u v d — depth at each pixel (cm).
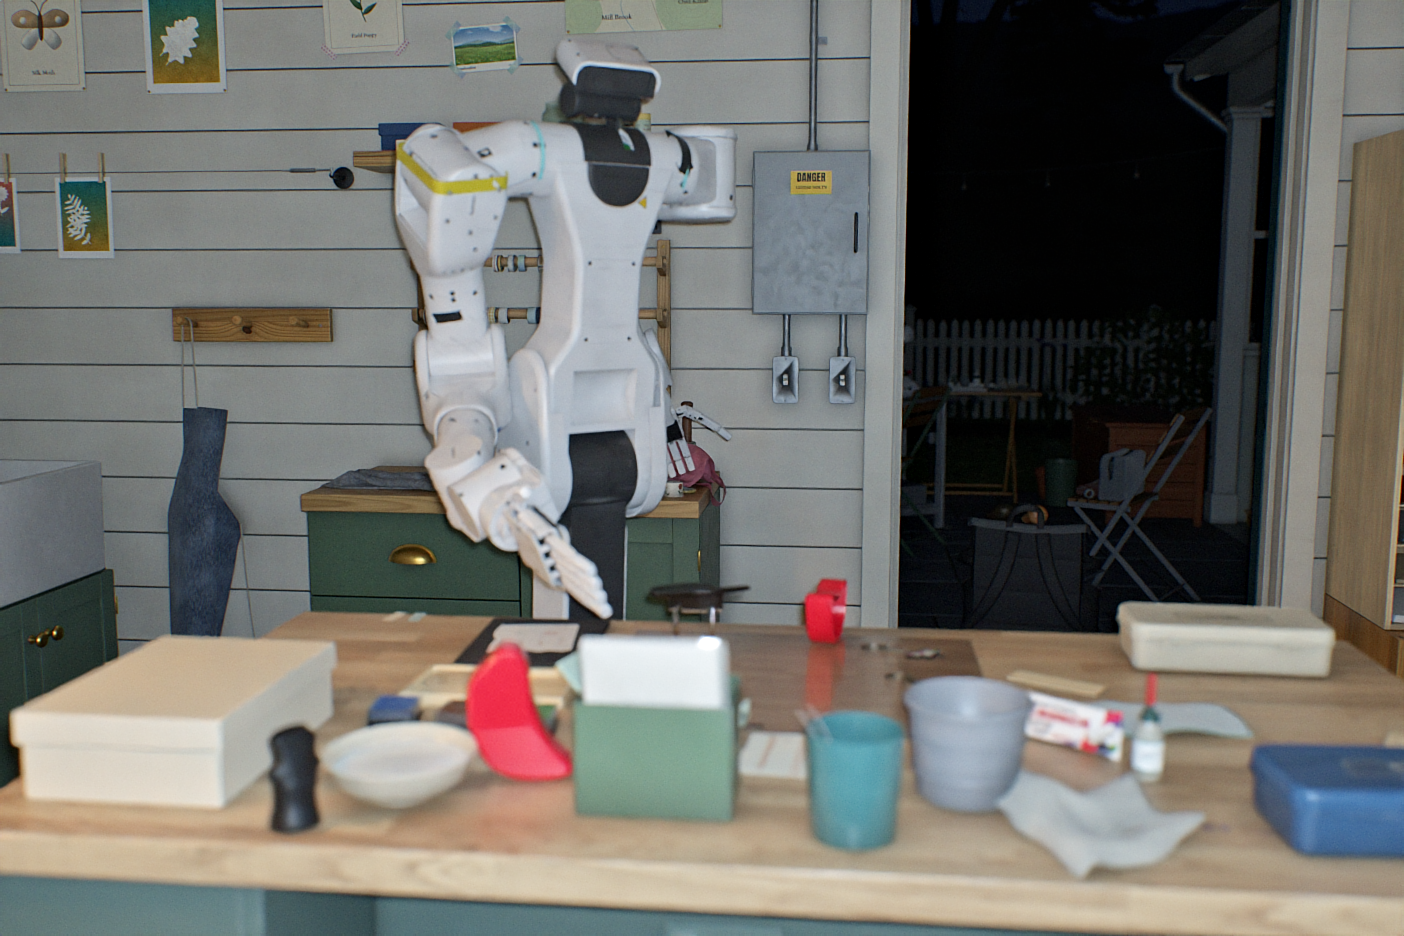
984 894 91.9
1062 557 437.3
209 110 304.9
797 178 282.4
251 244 308.1
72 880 102.0
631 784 102.2
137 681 113.7
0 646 268.7
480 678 108.6
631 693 101.2
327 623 163.0
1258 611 147.6
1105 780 110.7
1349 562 277.2
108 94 307.1
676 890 94.4
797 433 299.8
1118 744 115.4
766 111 290.9
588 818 102.6
